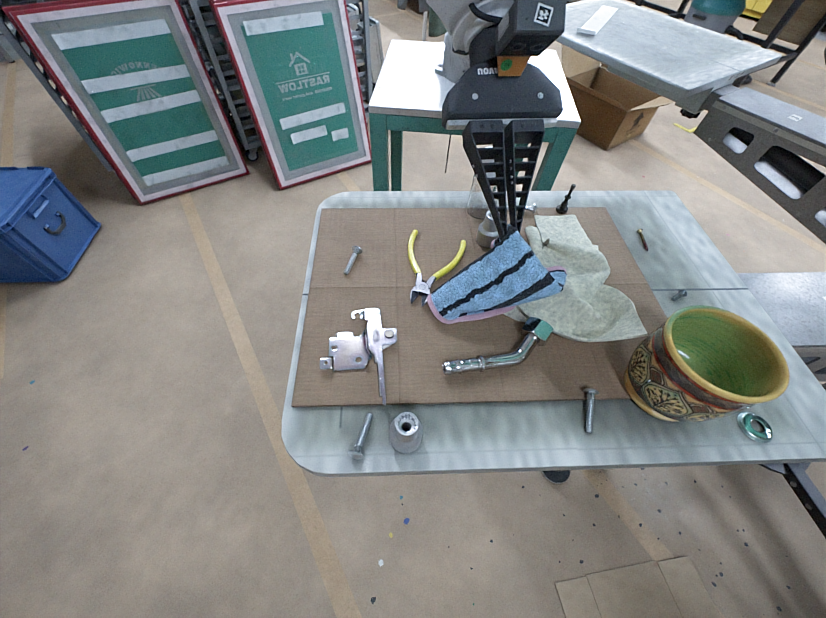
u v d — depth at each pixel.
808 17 2.583
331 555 1.006
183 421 1.215
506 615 0.939
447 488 1.112
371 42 2.010
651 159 2.207
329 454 0.316
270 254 1.674
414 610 0.941
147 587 0.957
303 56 1.657
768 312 0.467
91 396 1.259
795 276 0.505
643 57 0.854
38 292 1.518
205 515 1.056
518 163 0.348
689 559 1.006
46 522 1.037
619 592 0.969
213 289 1.547
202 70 1.662
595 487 1.122
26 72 2.721
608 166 2.153
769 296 0.483
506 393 0.348
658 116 2.528
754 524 1.072
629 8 1.071
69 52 1.427
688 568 0.995
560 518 1.071
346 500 1.087
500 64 0.320
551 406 0.346
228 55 1.604
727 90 0.850
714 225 1.860
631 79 0.973
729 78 0.818
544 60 0.897
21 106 2.422
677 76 0.795
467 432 0.330
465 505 1.085
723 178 2.106
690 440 0.330
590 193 0.542
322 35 1.649
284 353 1.373
